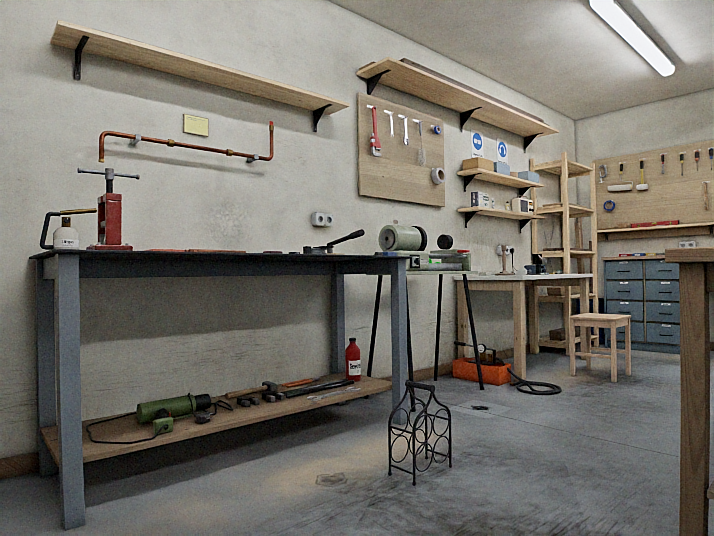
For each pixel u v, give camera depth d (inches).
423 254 112.81
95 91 79.65
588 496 62.59
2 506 60.50
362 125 119.78
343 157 117.33
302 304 108.05
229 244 96.21
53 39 73.21
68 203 76.67
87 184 78.67
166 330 87.19
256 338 99.88
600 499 61.59
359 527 56.38
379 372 124.02
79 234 77.71
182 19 90.23
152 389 85.15
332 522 57.63
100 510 60.25
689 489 48.01
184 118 89.85
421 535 54.35
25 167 72.57
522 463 74.51
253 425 95.95
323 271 108.78
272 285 102.84
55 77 75.50
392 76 121.35
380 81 124.50
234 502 62.94
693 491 47.73
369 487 67.24
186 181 90.39
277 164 104.36
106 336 80.18
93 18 79.44
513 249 165.15
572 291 179.72
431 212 139.89
